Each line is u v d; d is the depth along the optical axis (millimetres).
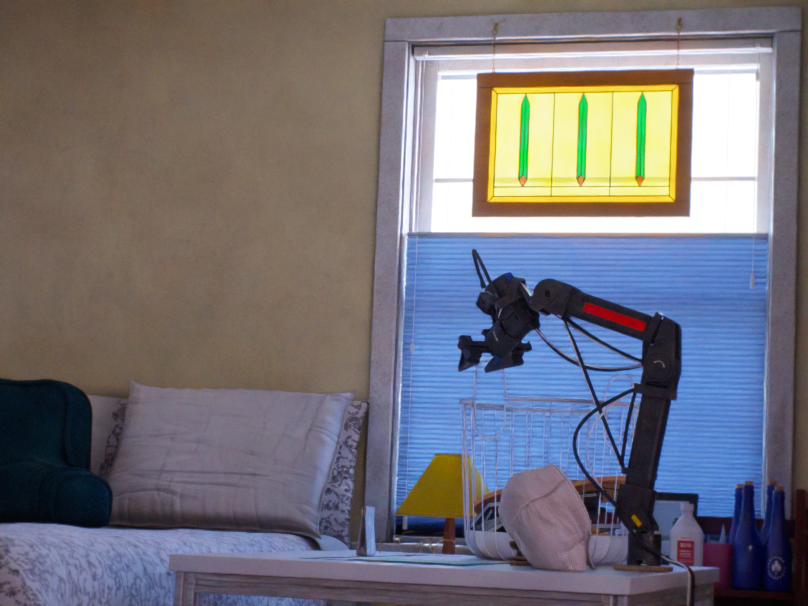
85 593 3445
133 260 5489
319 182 5367
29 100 5634
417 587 3262
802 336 4968
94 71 5589
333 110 5380
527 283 5198
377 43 5368
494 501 3996
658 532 4665
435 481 4919
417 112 5376
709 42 5132
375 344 5251
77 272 5531
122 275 5493
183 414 5097
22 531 3852
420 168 5296
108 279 5503
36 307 5553
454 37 5291
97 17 5607
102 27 5599
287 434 4988
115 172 5535
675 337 3600
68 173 5574
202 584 3383
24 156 5618
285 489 4908
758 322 5024
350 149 5354
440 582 3241
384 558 3564
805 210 5003
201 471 4976
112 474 5078
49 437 4930
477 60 5413
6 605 3160
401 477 5232
